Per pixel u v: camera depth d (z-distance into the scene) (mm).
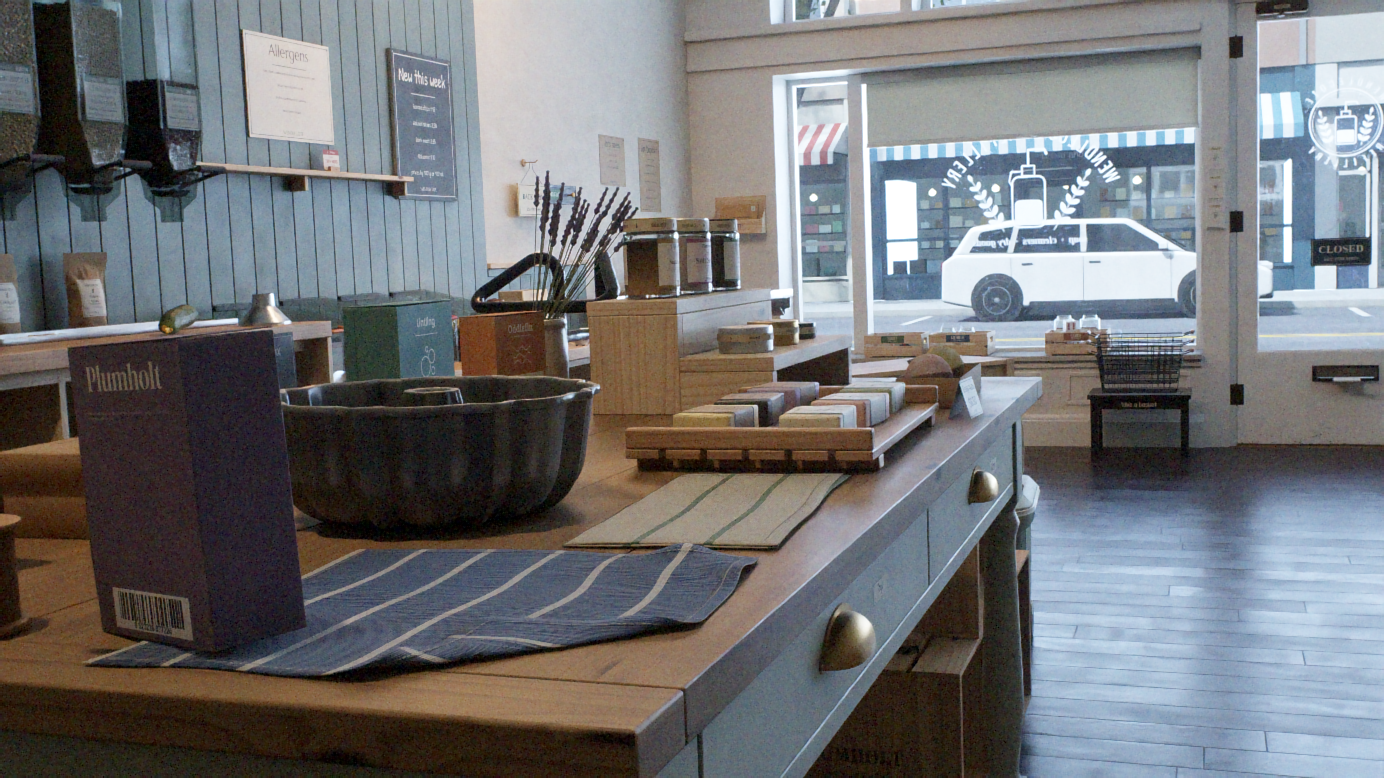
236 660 718
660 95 7250
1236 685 3285
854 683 1089
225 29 3982
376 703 646
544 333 1690
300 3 4314
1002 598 2005
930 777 2256
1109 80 7153
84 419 781
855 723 2288
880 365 6149
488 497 1030
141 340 729
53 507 1080
